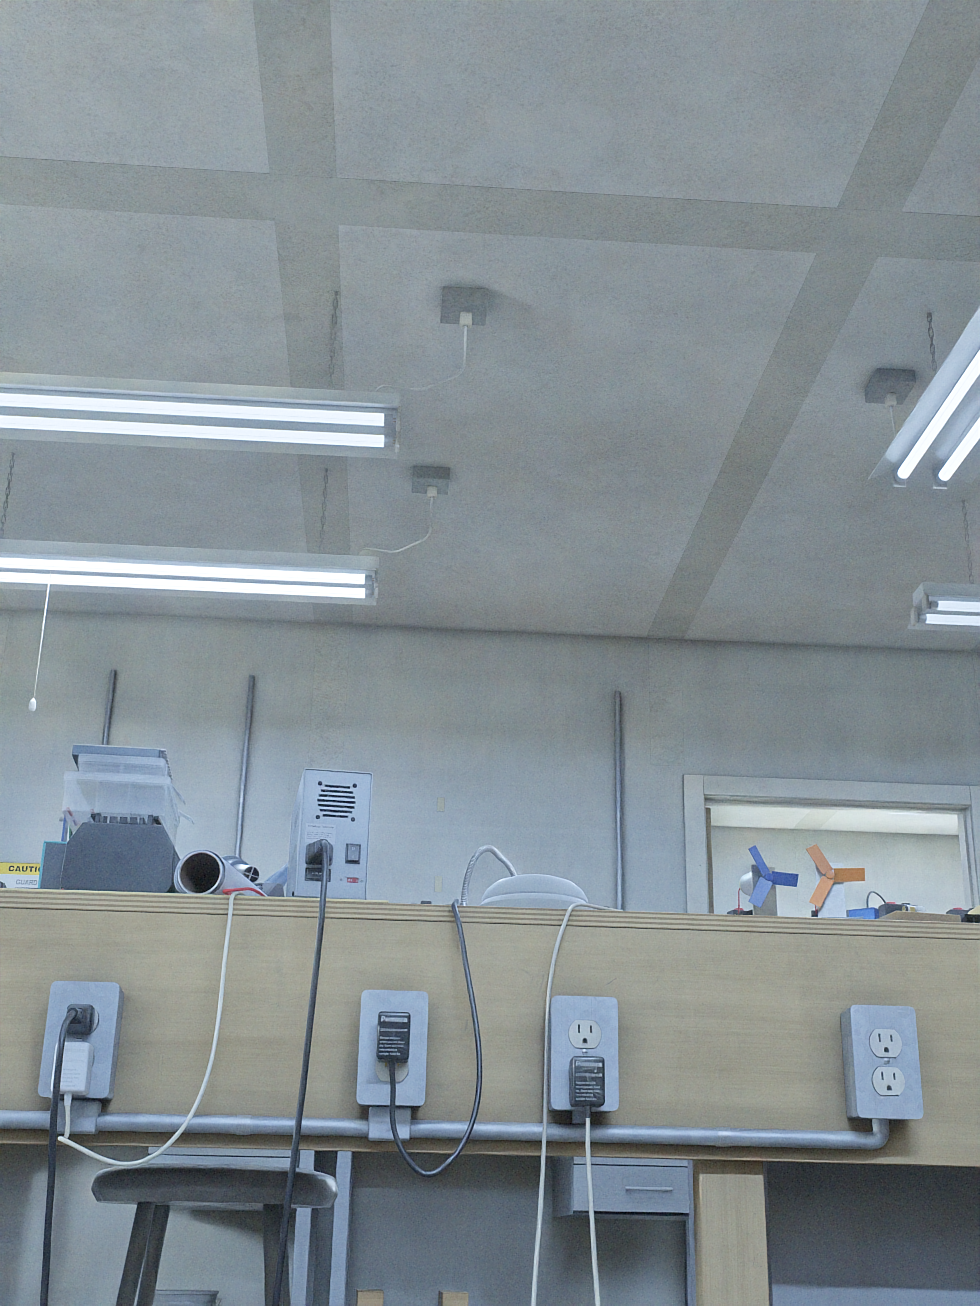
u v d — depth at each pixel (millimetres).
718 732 5550
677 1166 4633
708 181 3247
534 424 4216
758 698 5609
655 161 3191
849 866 8120
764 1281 1595
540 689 5562
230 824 5302
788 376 3960
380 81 2988
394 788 5389
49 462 4477
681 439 4278
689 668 5633
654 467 4434
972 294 3611
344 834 1743
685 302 3661
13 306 3732
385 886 5261
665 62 2926
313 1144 1594
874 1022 1632
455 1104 1618
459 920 1659
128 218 3403
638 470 4453
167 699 5449
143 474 4535
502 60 2929
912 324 3731
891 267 3518
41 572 4371
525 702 5540
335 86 3003
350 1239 4848
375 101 3040
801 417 4154
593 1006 1617
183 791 5332
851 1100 1626
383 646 5579
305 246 3483
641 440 4288
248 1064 1618
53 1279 4747
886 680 5671
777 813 7893
